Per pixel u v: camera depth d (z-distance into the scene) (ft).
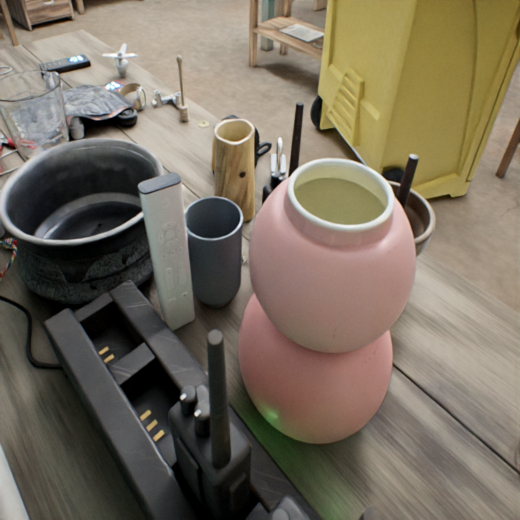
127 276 1.571
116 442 1.069
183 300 1.497
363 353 1.063
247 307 1.237
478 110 5.889
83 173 1.871
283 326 0.944
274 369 1.069
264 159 2.423
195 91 9.373
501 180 7.199
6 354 1.476
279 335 1.084
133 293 1.465
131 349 1.433
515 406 1.394
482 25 5.091
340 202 1.172
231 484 0.848
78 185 1.904
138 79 3.141
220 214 1.572
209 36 11.903
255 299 1.206
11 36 10.498
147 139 2.537
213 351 0.596
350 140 6.583
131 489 1.103
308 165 0.985
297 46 9.090
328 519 1.148
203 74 10.039
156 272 1.361
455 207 6.630
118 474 1.213
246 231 1.972
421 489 1.208
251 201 1.956
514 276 5.610
